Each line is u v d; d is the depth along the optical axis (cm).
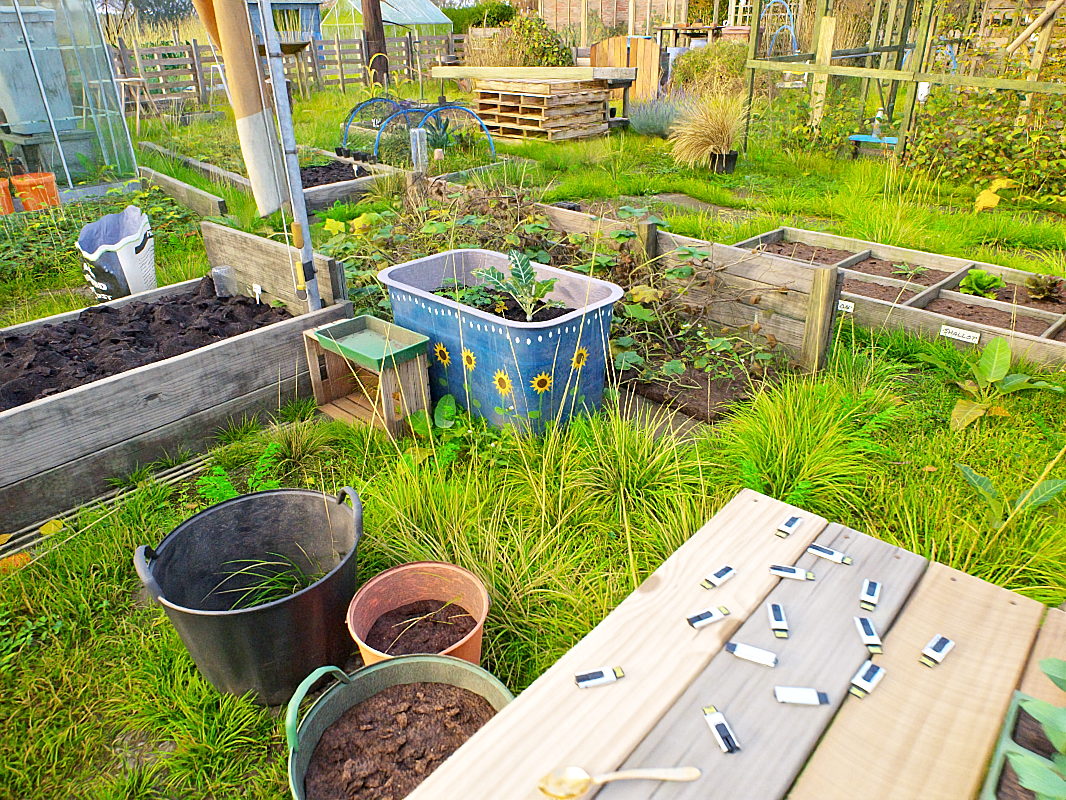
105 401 238.0
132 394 243.9
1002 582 196.3
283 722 163.1
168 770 153.8
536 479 223.3
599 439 250.0
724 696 70.0
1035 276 350.9
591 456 244.0
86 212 555.2
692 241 333.7
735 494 229.1
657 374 298.8
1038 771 46.9
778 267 305.4
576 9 1726.8
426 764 126.5
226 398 270.2
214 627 150.8
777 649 75.1
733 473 241.8
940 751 64.4
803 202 566.0
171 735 161.3
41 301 415.6
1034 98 602.3
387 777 125.8
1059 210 557.1
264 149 263.0
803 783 62.1
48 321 314.3
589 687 71.3
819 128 714.5
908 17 962.4
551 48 1275.6
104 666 178.4
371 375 295.2
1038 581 197.7
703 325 343.8
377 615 169.1
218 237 347.9
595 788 62.1
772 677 71.9
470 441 261.2
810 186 627.3
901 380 300.9
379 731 133.3
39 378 257.6
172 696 166.7
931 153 628.1
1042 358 296.1
